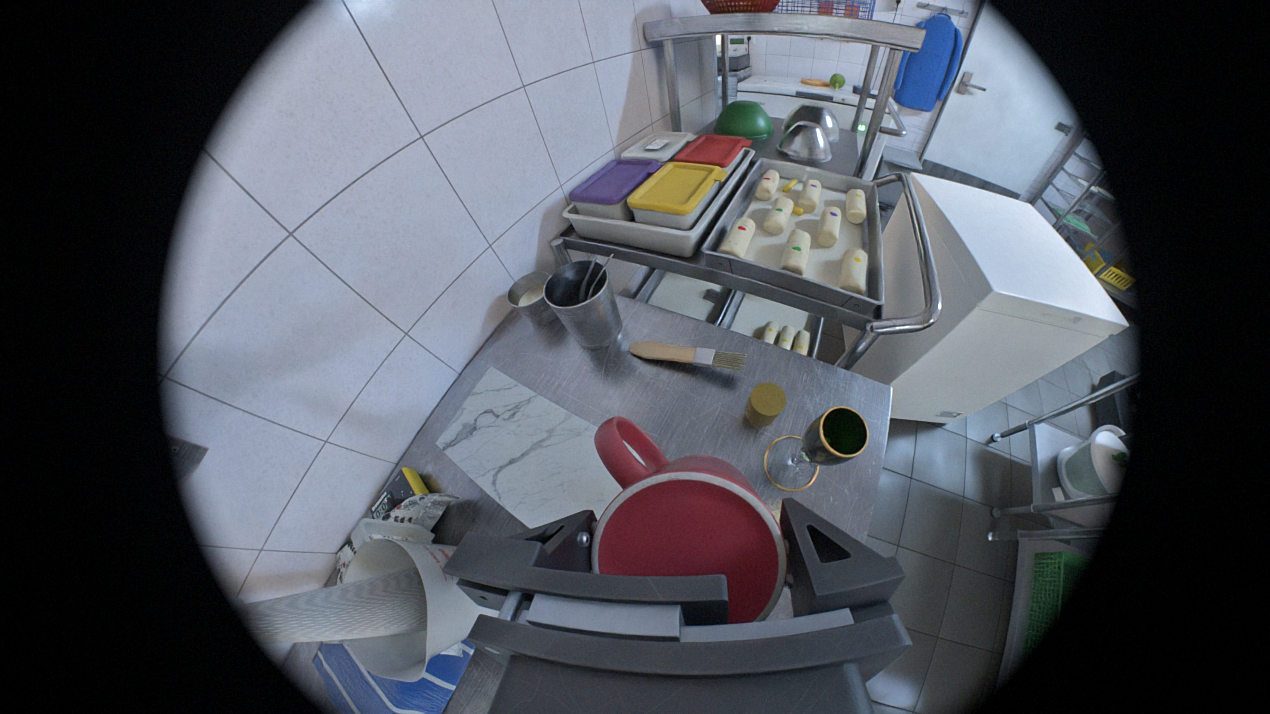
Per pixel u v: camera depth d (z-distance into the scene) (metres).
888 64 0.348
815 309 0.376
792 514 0.099
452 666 0.215
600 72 0.459
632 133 0.633
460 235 0.381
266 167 0.143
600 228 0.494
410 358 0.371
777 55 1.673
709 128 0.862
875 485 0.279
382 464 0.360
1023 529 0.677
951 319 0.574
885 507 0.906
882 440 0.305
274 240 0.174
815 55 1.541
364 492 0.335
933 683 0.500
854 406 0.336
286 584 0.216
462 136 0.314
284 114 0.136
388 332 0.329
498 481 0.347
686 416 0.367
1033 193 1.287
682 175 0.471
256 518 0.189
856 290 0.355
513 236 0.472
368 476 0.339
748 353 0.403
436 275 0.370
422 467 0.370
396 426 0.373
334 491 0.289
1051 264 0.437
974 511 0.790
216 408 0.150
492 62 0.290
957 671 0.494
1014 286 0.423
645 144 0.589
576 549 0.098
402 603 0.157
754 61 1.793
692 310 0.892
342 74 0.161
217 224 0.123
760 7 0.401
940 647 0.564
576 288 0.433
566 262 0.554
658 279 0.987
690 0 0.557
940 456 0.950
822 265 0.419
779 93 1.533
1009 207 0.582
